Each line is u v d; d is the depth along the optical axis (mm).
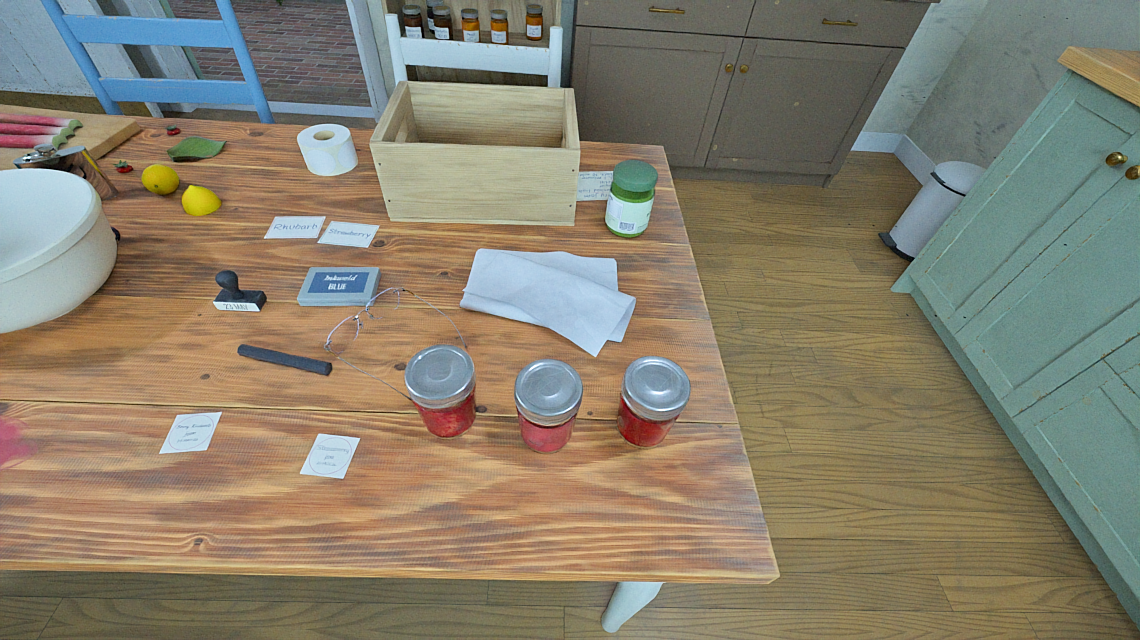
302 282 727
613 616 953
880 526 1287
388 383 616
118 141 948
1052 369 1308
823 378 1613
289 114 2617
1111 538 1156
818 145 2239
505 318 703
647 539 505
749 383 1581
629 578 495
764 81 2020
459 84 887
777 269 1981
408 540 490
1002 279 1462
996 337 1482
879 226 2233
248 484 519
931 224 1936
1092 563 1254
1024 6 2008
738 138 2214
